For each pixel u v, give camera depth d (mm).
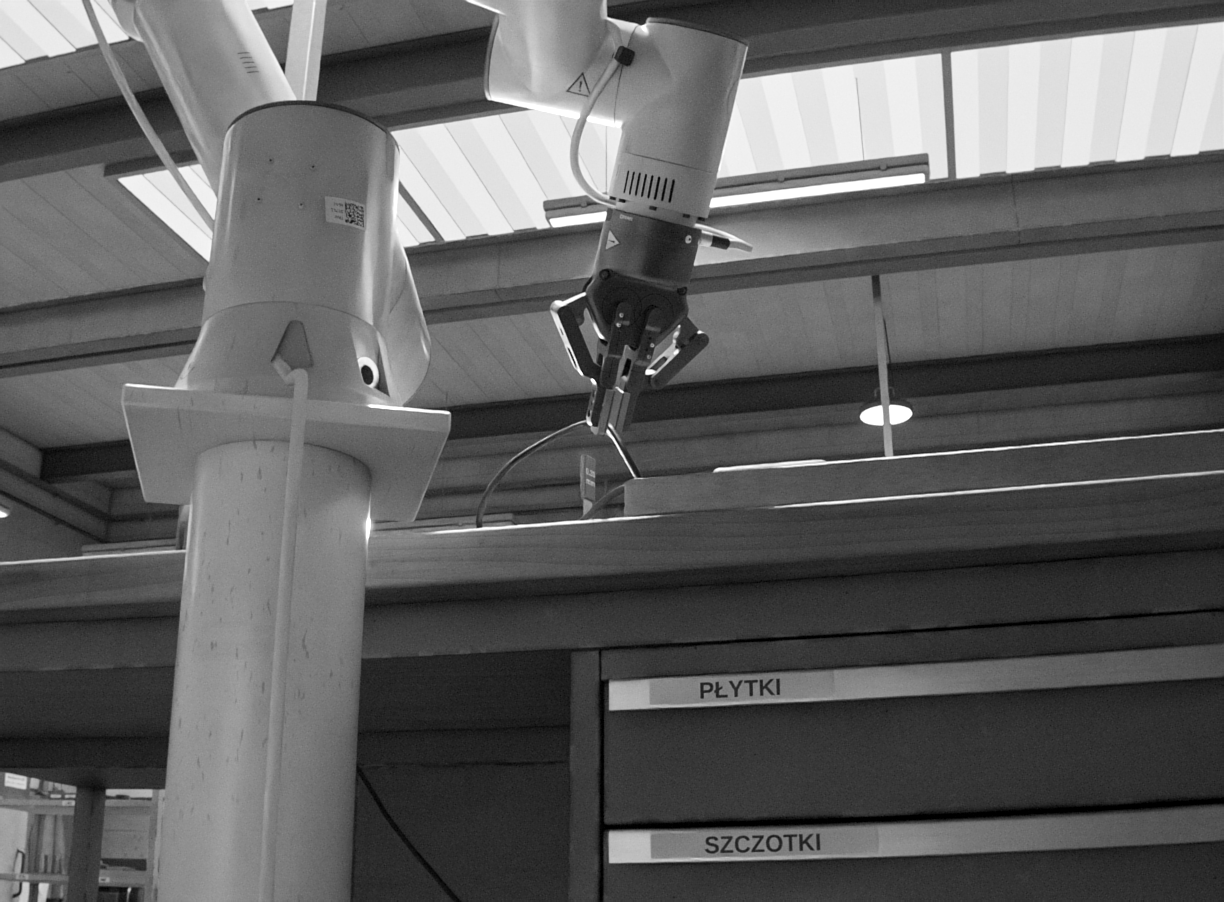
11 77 5430
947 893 844
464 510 9740
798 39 4891
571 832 917
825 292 7371
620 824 915
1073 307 7509
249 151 832
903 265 6555
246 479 760
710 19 5017
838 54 5312
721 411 8510
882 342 6683
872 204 4161
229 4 1060
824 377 8411
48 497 9767
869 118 5729
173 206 6383
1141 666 830
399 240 902
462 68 5232
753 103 5635
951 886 844
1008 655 882
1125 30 5060
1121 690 856
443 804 1728
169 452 788
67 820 9609
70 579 1028
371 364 808
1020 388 8015
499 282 4404
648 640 945
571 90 1005
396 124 5744
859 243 4129
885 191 4135
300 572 749
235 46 1037
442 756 1591
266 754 711
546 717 1507
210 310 811
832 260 4163
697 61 984
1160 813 799
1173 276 7131
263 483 759
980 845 820
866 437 9165
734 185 5363
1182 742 836
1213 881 804
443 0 5044
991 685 850
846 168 5253
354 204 830
